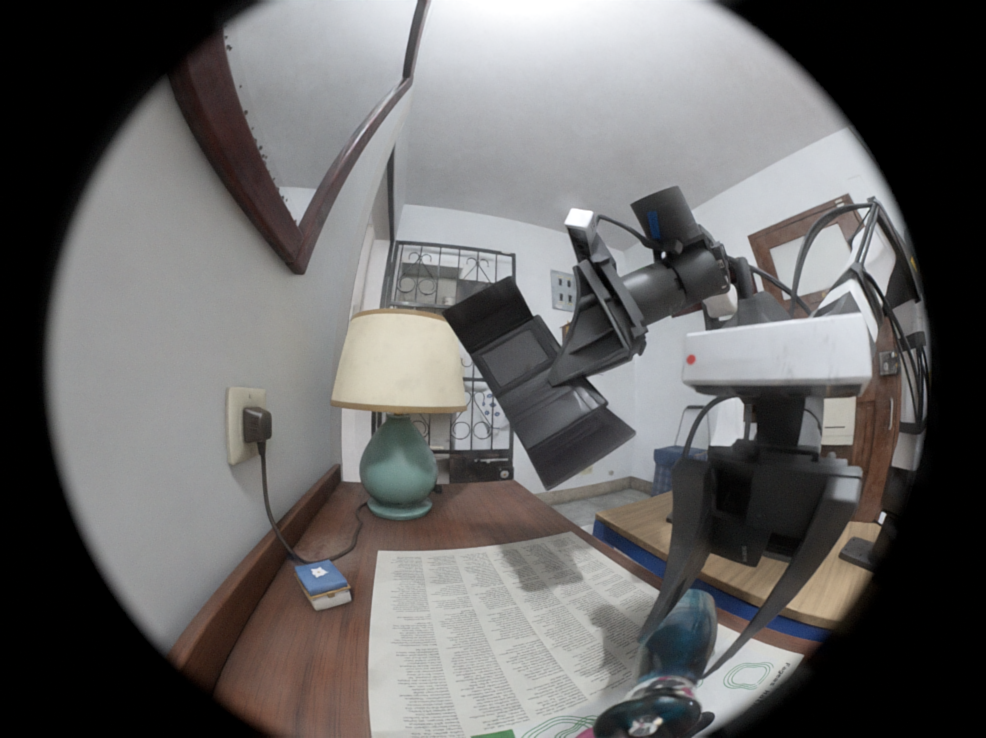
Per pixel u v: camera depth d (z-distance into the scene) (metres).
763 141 0.525
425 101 0.847
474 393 1.749
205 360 0.153
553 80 0.697
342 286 0.612
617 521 0.428
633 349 0.211
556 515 0.444
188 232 0.099
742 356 0.075
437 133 1.086
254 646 0.063
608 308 0.230
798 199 0.570
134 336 0.065
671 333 1.778
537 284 1.962
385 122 0.566
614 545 0.405
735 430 0.315
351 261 0.658
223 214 0.136
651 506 0.470
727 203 1.118
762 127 0.436
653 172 1.195
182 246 0.097
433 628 0.162
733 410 0.327
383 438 0.432
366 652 0.113
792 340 0.054
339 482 0.545
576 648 0.129
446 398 0.414
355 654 0.107
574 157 1.227
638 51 0.392
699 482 0.092
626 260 2.250
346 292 0.660
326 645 0.106
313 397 0.466
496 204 1.774
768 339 0.065
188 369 0.129
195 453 0.130
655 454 1.515
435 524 0.402
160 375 0.095
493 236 1.908
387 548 0.306
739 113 0.456
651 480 1.817
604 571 0.250
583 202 1.656
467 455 1.584
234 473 0.186
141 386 0.073
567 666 0.108
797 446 0.059
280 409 0.319
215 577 0.097
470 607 0.199
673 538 0.101
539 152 1.224
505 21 0.371
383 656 0.113
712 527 0.104
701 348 0.095
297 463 0.367
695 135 0.775
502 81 0.733
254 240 0.202
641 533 0.364
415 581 0.238
